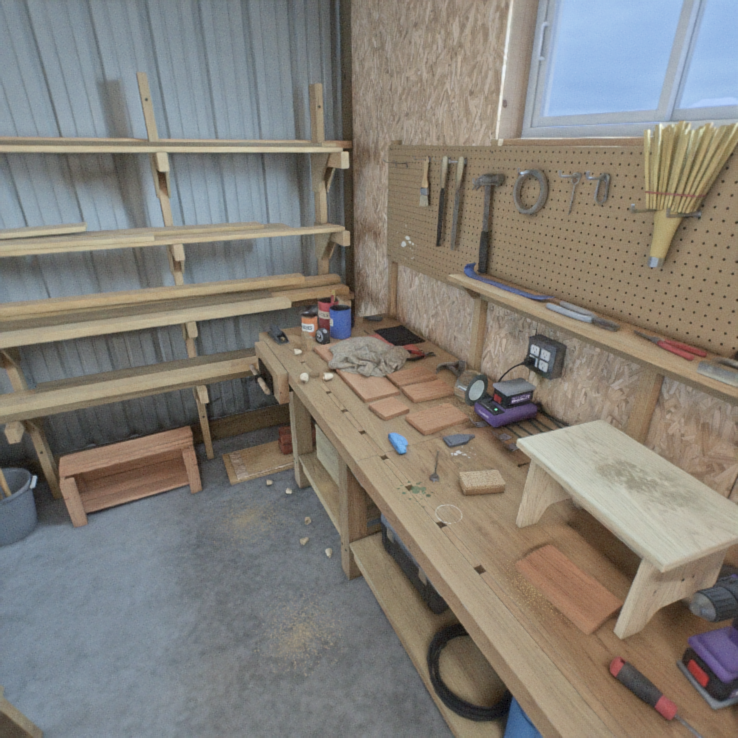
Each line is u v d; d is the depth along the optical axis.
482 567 1.033
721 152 0.938
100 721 1.572
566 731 0.745
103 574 2.099
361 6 2.237
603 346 1.327
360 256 2.773
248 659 1.756
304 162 2.652
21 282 2.293
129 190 2.340
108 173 2.271
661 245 1.081
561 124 1.505
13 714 1.356
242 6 2.265
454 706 1.383
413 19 1.898
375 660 1.753
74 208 2.282
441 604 1.649
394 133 2.184
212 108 2.366
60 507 2.483
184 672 1.713
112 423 2.746
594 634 0.891
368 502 2.141
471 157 1.674
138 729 1.550
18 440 2.060
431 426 1.509
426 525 1.141
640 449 1.038
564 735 0.740
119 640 1.823
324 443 2.329
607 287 1.281
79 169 2.217
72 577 2.086
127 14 2.083
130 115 2.222
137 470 2.637
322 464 2.448
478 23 1.586
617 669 0.807
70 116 2.133
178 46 2.201
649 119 1.259
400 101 2.090
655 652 0.861
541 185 1.386
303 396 1.761
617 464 0.989
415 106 1.996
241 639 1.826
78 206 2.283
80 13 2.018
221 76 2.324
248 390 3.062
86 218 2.303
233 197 2.557
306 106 2.541
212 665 1.736
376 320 2.448
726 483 1.142
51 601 1.978
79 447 2.716
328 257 2.691
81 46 2.056
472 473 1.276
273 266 2.806
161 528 2.348
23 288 2.306
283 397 1.940
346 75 2.504
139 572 2.109
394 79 2.101
